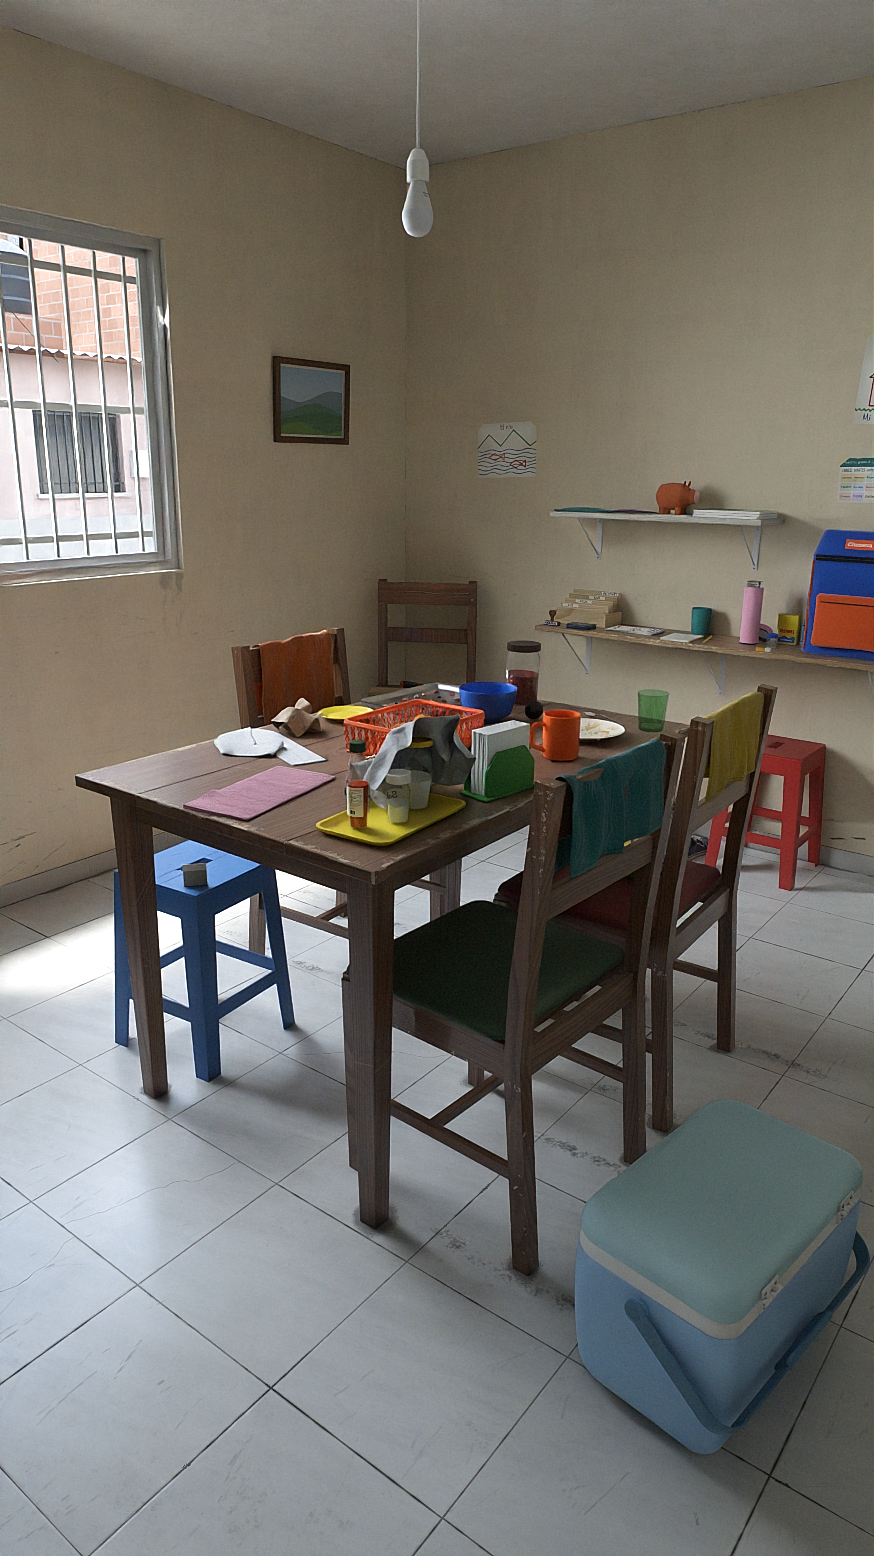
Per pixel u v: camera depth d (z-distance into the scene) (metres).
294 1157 2.038
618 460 3.724
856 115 2.992
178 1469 1.391
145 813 2.002
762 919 3.149
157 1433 1.444
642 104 3.224
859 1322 1.648
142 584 3.371
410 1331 1.626
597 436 3.752
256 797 1.869
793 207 3.160
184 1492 1.359
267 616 3.850
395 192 3.957
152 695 3.491
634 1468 1.400
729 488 3.496
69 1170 1.989
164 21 2.645
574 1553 1.286
